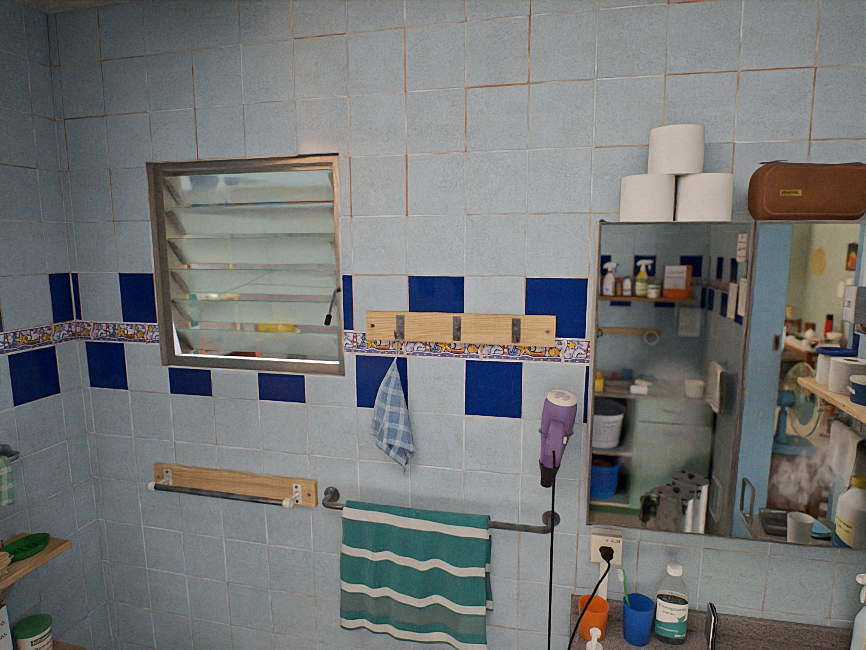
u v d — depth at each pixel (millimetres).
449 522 1387
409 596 1436
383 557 1443
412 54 1314
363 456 1508
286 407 1542
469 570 1391
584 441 1358
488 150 1307
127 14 1476
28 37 1486
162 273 1607
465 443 1432
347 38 1346
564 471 1381
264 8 1383
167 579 1742
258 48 1403
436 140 1332
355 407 1492
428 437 1454
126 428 1689
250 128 1441
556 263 1309
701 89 1180
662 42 1184
